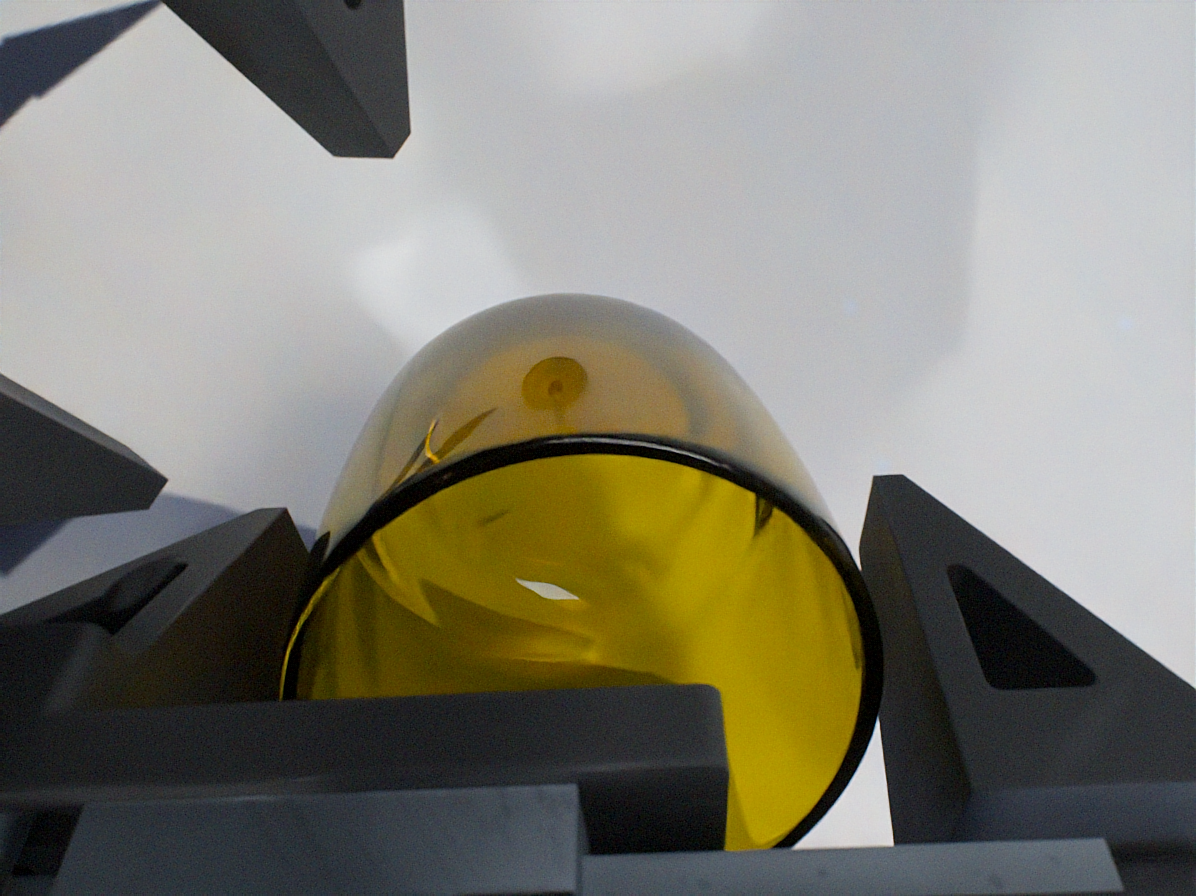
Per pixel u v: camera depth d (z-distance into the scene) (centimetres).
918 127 29.9
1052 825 9.9
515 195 28.2
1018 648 11.1
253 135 27.5
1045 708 9.8
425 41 28.4
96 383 26.2
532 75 28.7
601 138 28.7
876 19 30.1
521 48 28.7
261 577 12.0
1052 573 28.7
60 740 7.6
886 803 27.3
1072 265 29.9
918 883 7.1
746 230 28.9
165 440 26.3
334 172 27.6
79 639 8.3
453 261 27.7
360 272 27.4
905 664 11.5
